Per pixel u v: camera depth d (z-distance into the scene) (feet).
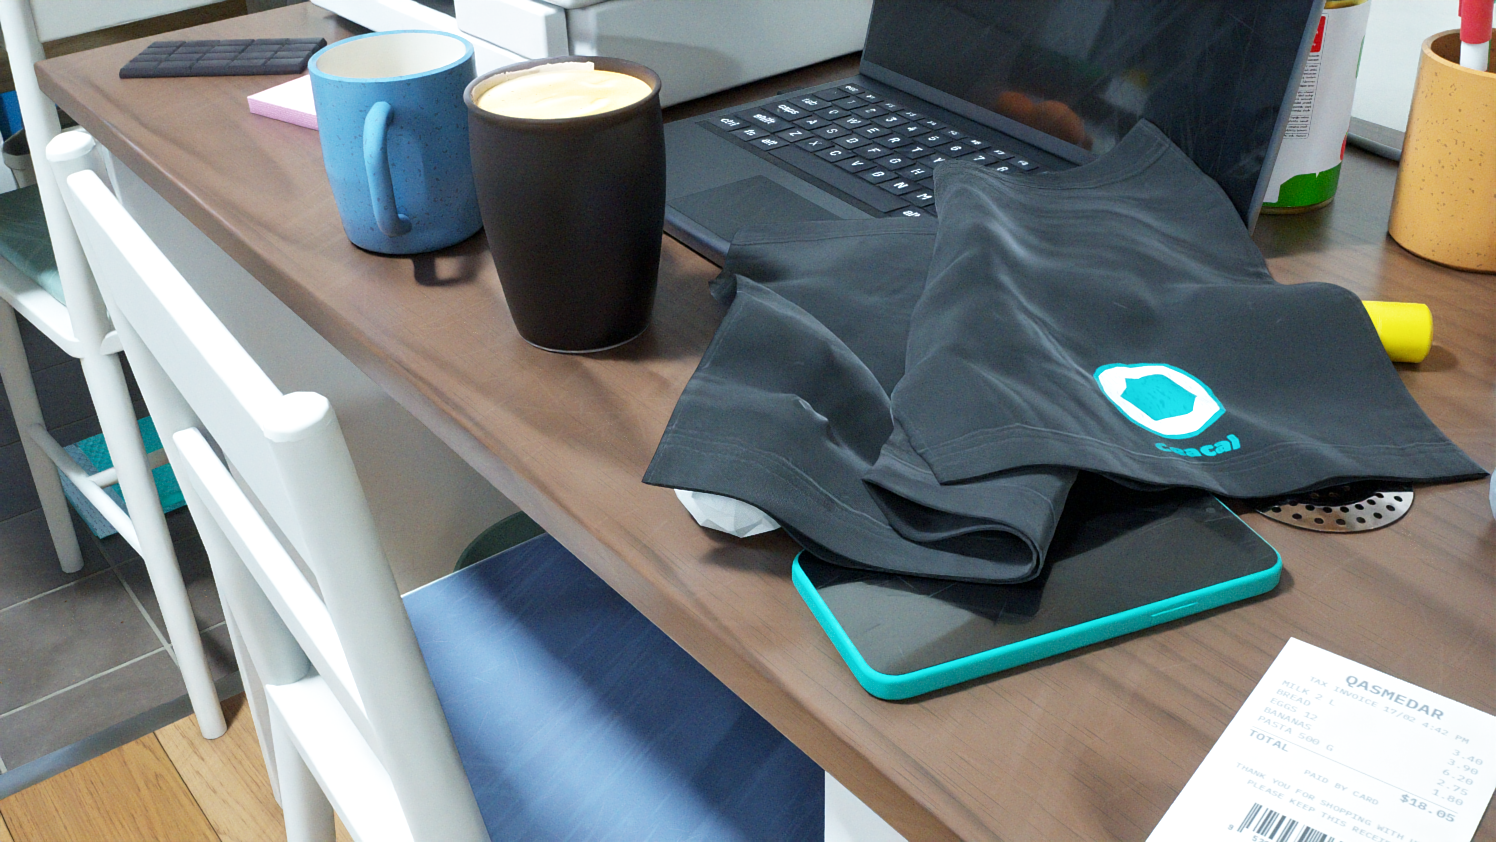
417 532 4.553
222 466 2.504
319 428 1.583
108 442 4.431
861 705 1.486
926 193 2.472
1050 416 1.758
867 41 2.978
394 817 2.648
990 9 2.696
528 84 2.086
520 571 3.164
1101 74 2.503
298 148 2.855
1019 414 1.740
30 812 4.671
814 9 3.085
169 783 4.774
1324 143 2.417
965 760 1.417
